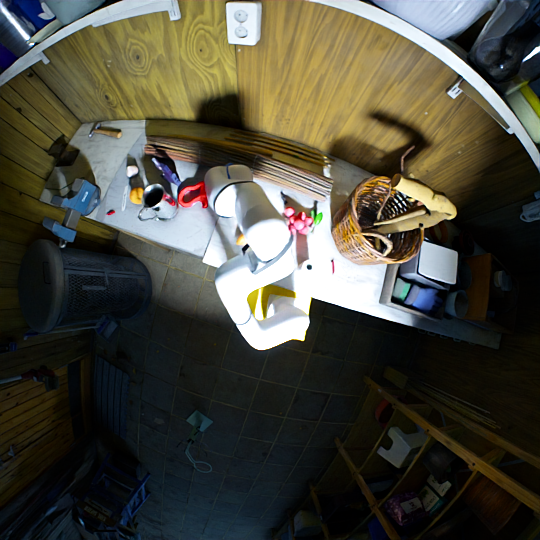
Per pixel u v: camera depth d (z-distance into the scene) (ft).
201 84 1.514
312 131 2.002
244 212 1.077
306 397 5.009
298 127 2.001
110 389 4.299
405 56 0.700
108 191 2.001
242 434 4.701
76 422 3.180
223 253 2.072
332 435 4.943
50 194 1.868
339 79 1.185
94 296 2.864
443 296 2.159
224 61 1.190
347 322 5.326
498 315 2.257
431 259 1.854
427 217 1.310
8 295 1.442
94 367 4.360
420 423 2.530
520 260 2.030
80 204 1.741
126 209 2.014
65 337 3.178
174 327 4.844
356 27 0.624
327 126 1.846
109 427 4.075
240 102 1.767
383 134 1.641
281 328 1.543
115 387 4.329
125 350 4.592
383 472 3.223
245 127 2.210
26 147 1.109
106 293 3.050
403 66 0.796
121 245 4.866
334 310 5.318
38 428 1.592
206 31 0.820
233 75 1.372
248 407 4.821
